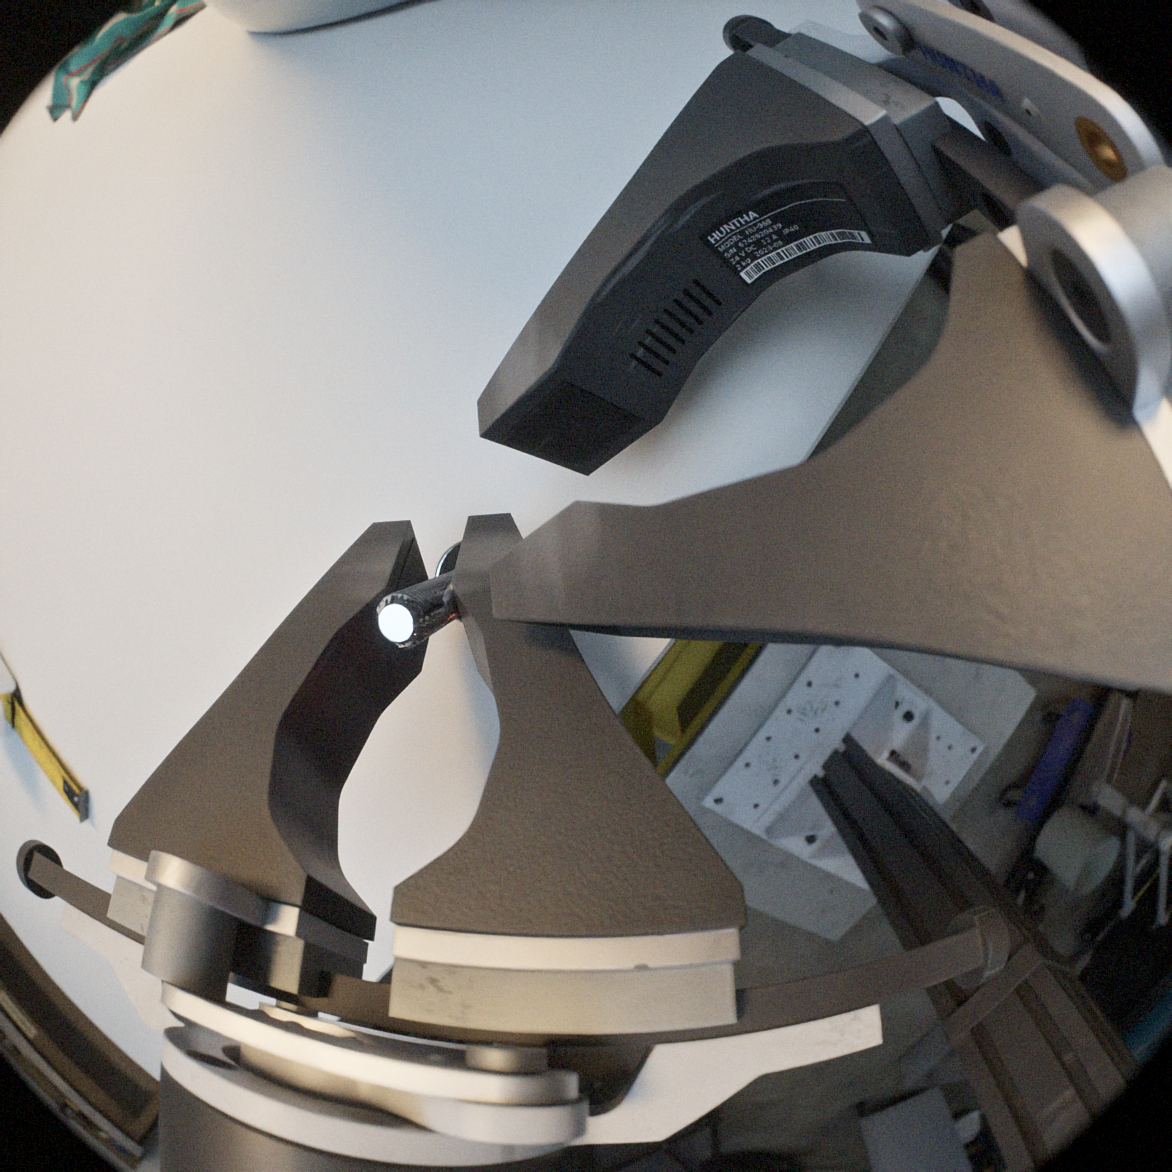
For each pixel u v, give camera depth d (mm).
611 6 107
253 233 131
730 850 479
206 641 153
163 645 156
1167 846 446
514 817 64
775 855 476
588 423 91
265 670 82
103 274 137
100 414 146
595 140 120
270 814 63
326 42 115
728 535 50
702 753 466
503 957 51
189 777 66
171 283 136
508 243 127
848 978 50
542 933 53
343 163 125
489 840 61
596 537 64
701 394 130
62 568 158
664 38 109
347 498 142
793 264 73
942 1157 671
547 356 79
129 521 151
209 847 58
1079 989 117
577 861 59
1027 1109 77
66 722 172
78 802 174
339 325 134
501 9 110
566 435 93
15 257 139
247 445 142
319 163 126
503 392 87
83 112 120
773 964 1029
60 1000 800
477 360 133
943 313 790
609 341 79
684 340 84
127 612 156
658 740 962
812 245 68
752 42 64
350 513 142
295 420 140
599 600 62
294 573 146
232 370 139
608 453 101
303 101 121
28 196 132
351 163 125
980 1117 1188
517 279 129
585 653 142
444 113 120
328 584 96
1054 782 813
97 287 138
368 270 131
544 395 83
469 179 124
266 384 139
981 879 223
